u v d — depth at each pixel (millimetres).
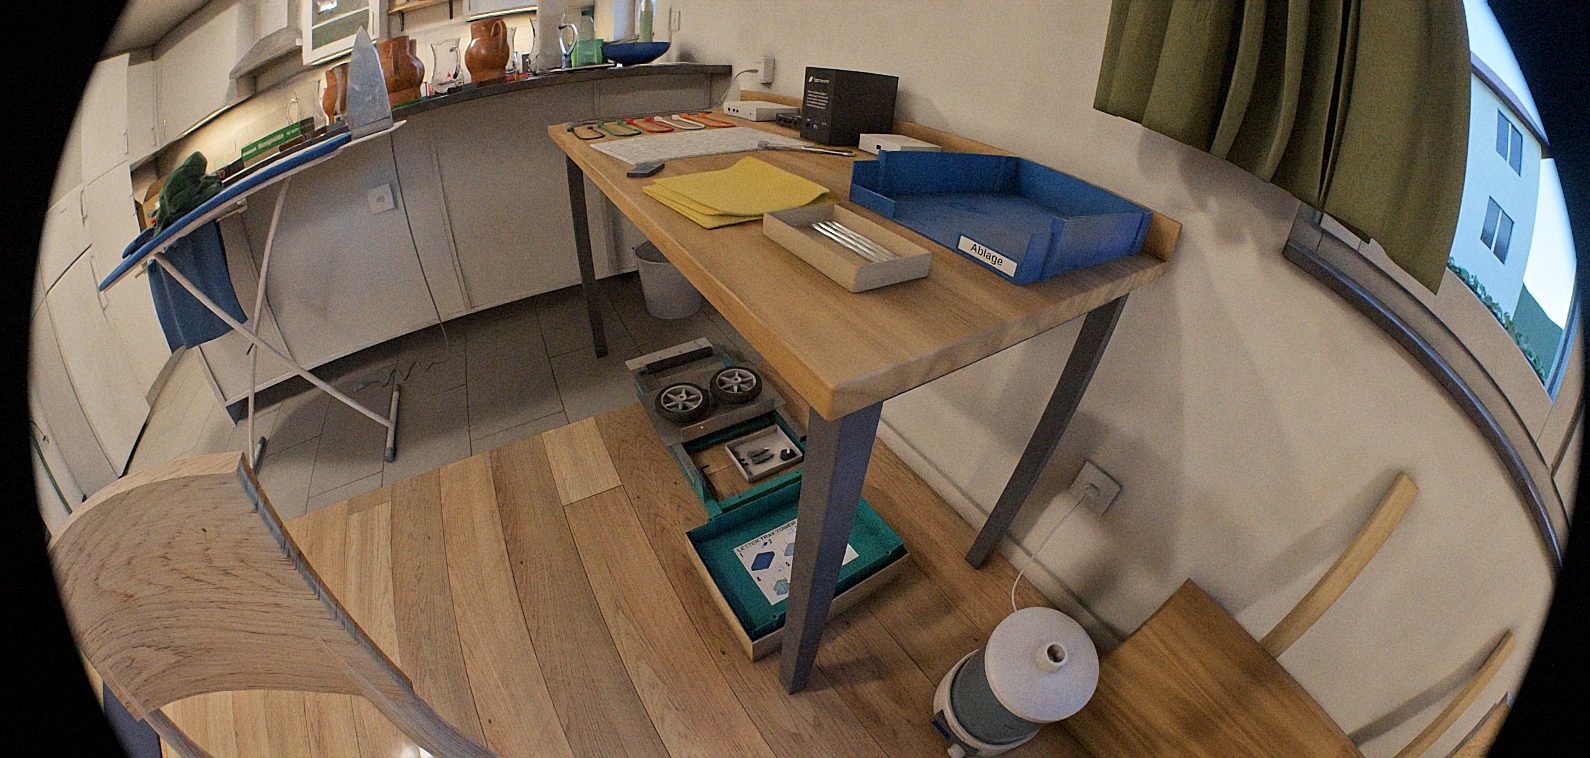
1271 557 493
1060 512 875
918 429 1193
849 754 669
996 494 1020
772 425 1335
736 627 799
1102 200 581
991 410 972
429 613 745
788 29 1110
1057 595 908
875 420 360
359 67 594
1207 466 588
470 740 218
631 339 1619
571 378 1421
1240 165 362
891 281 364
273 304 960
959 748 624
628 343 1598
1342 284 331
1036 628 601
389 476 1002
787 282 354
